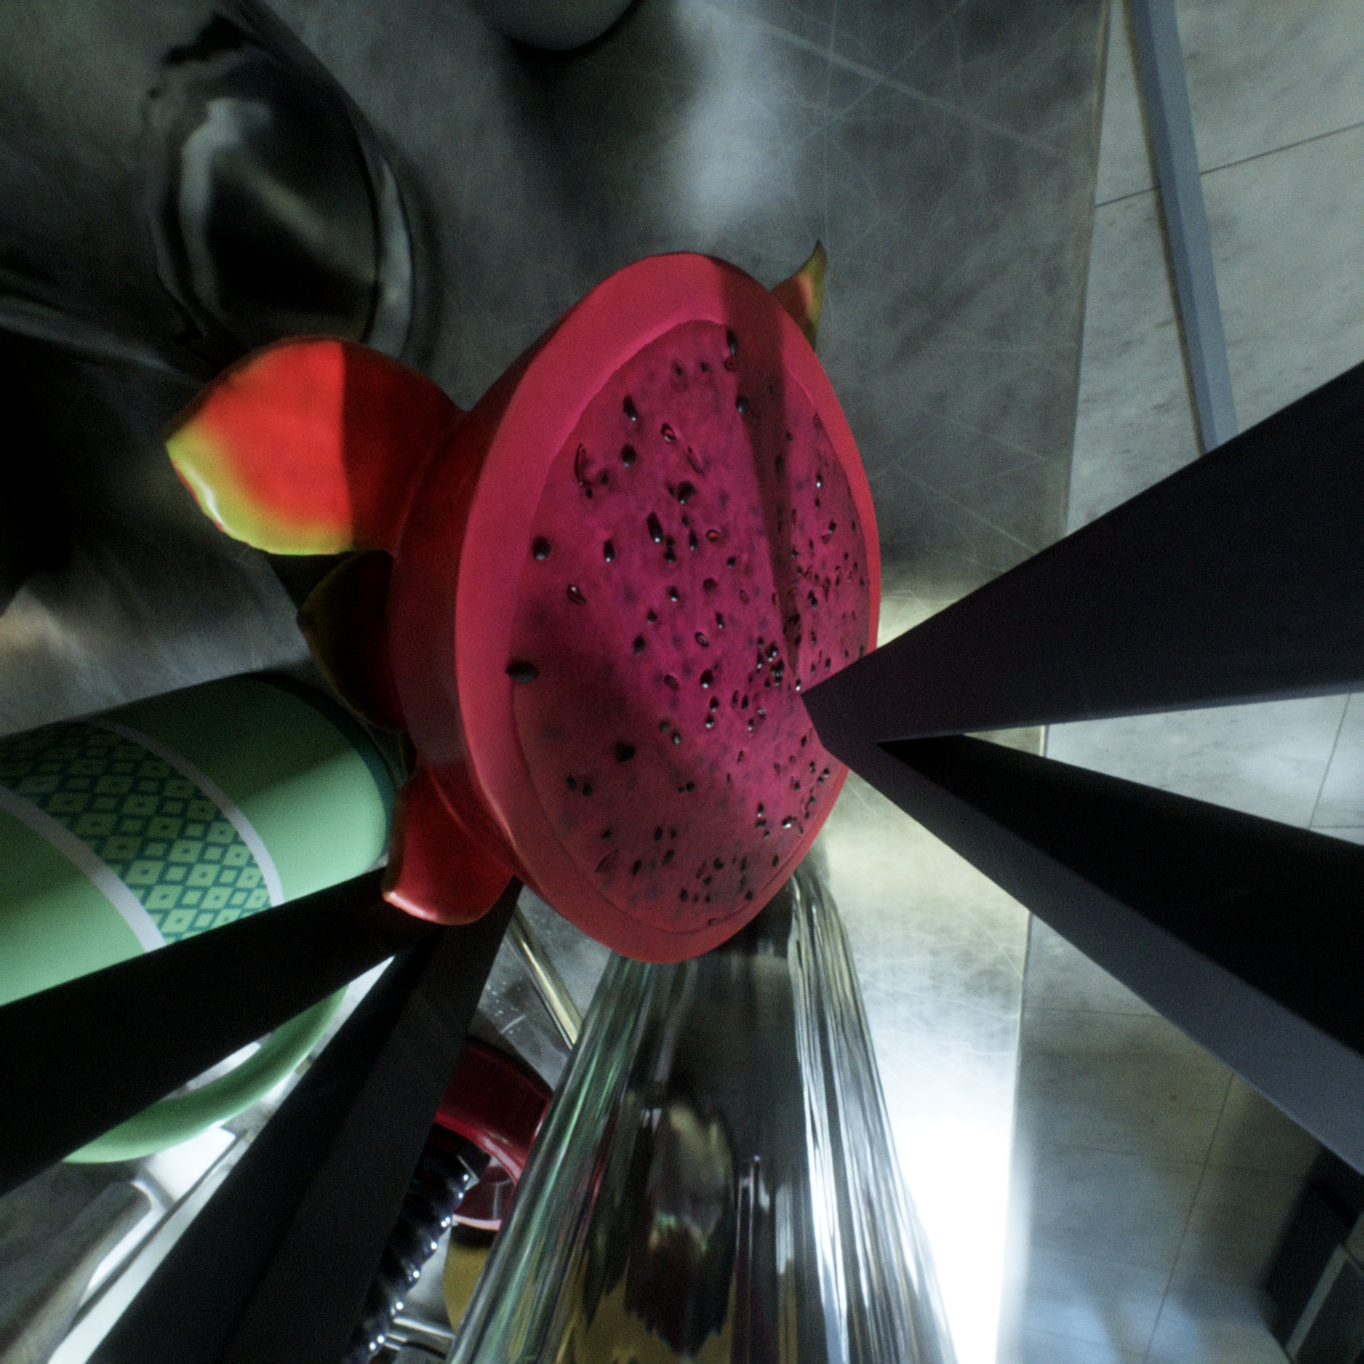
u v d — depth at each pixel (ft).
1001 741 0.359
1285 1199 4.063
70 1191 1.112
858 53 0.248
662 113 0.273
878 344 0.289
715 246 0.289
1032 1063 4.131
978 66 0.240
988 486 0.303
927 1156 0.547
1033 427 0.287
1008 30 0.234
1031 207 0.254
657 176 0.283
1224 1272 4.538
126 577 0.494
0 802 0.290
